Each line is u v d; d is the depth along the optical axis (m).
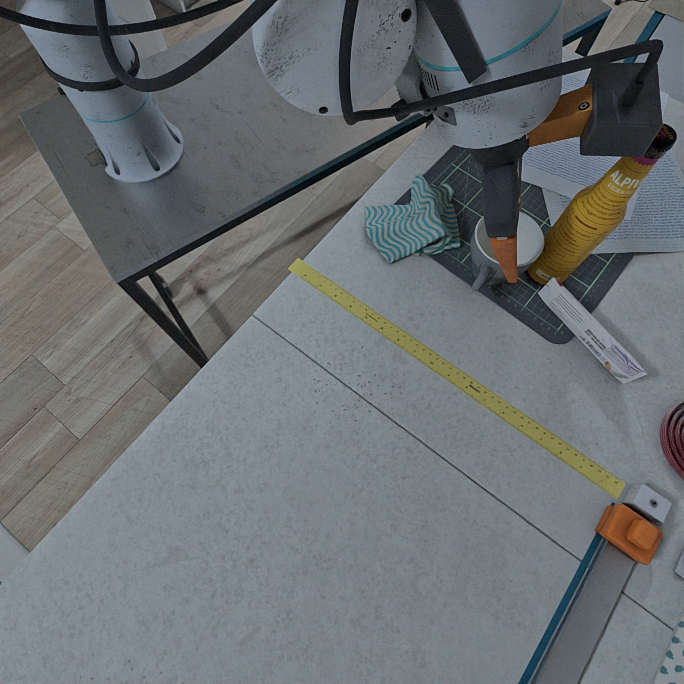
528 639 0.434
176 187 0.802
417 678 0.423
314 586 0.451
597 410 0.517
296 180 0.810
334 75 0.274
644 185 0.636
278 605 0.445
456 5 0.251
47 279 1.605
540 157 0.652
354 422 0.512
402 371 0.535
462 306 0.567
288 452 0.500
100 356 1.496
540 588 0.450
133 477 0.490
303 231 1.679
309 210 1.714
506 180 0.379
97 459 1.373
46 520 1.309
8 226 1.690
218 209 0.784
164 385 1.458
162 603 0.446
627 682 0.421
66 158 0.827
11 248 1.654
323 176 0.850
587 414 0.515
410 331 0.554
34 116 0.865
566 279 0.578
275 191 0.800
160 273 1.613
